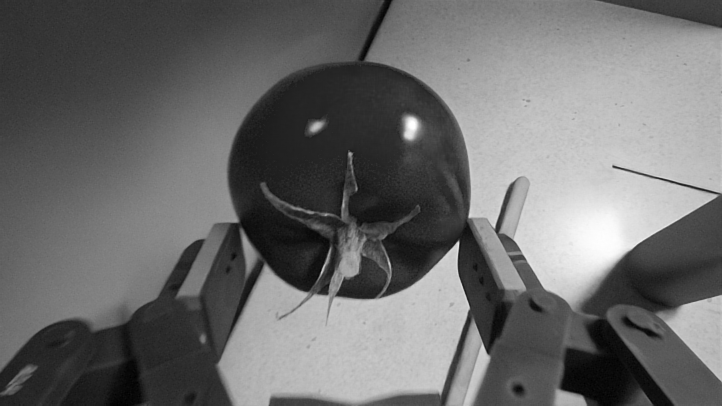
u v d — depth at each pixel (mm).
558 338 91
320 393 343
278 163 114
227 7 272
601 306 343
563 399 324
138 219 261
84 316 247
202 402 73
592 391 100
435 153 115
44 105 186
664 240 293
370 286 136
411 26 455
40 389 81
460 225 131
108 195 234
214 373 78
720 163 371
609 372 96
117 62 212
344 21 442
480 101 416
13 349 211
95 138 215
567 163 386
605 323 97
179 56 249
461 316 351
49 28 177
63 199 209
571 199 374
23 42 170
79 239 226
